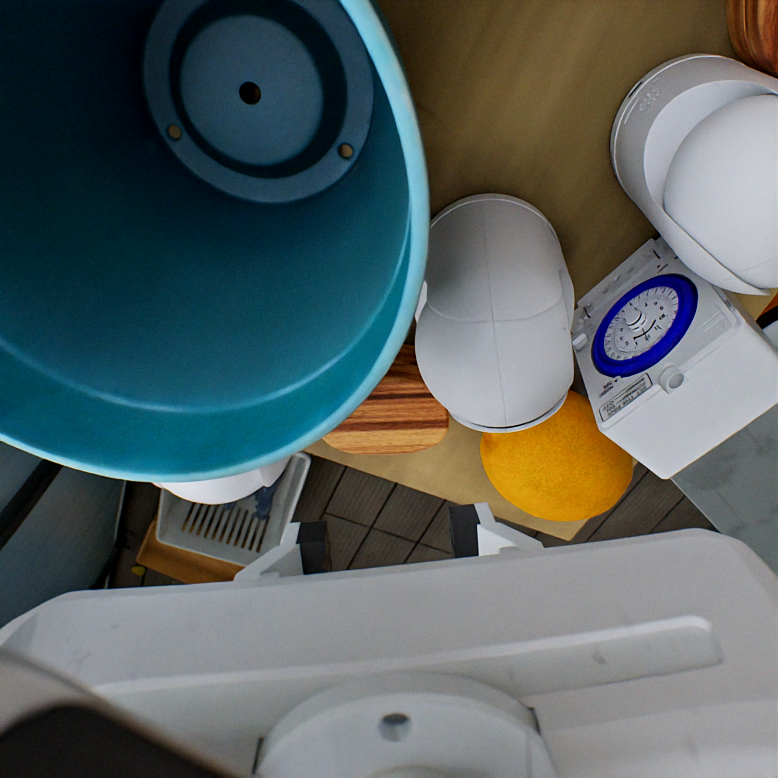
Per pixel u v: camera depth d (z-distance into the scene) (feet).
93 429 0.648
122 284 0.821
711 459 1.533
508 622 0.454
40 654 0.442
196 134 0.946
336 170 0.990
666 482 5.188
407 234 0.562
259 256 0.918
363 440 1.146
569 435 1.037
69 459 0.610
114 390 0.697
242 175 1.002
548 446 1.030
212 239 0.933
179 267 0.882
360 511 5.507
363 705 0.332
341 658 0.427
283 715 0.385
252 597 0.503
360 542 5.727
